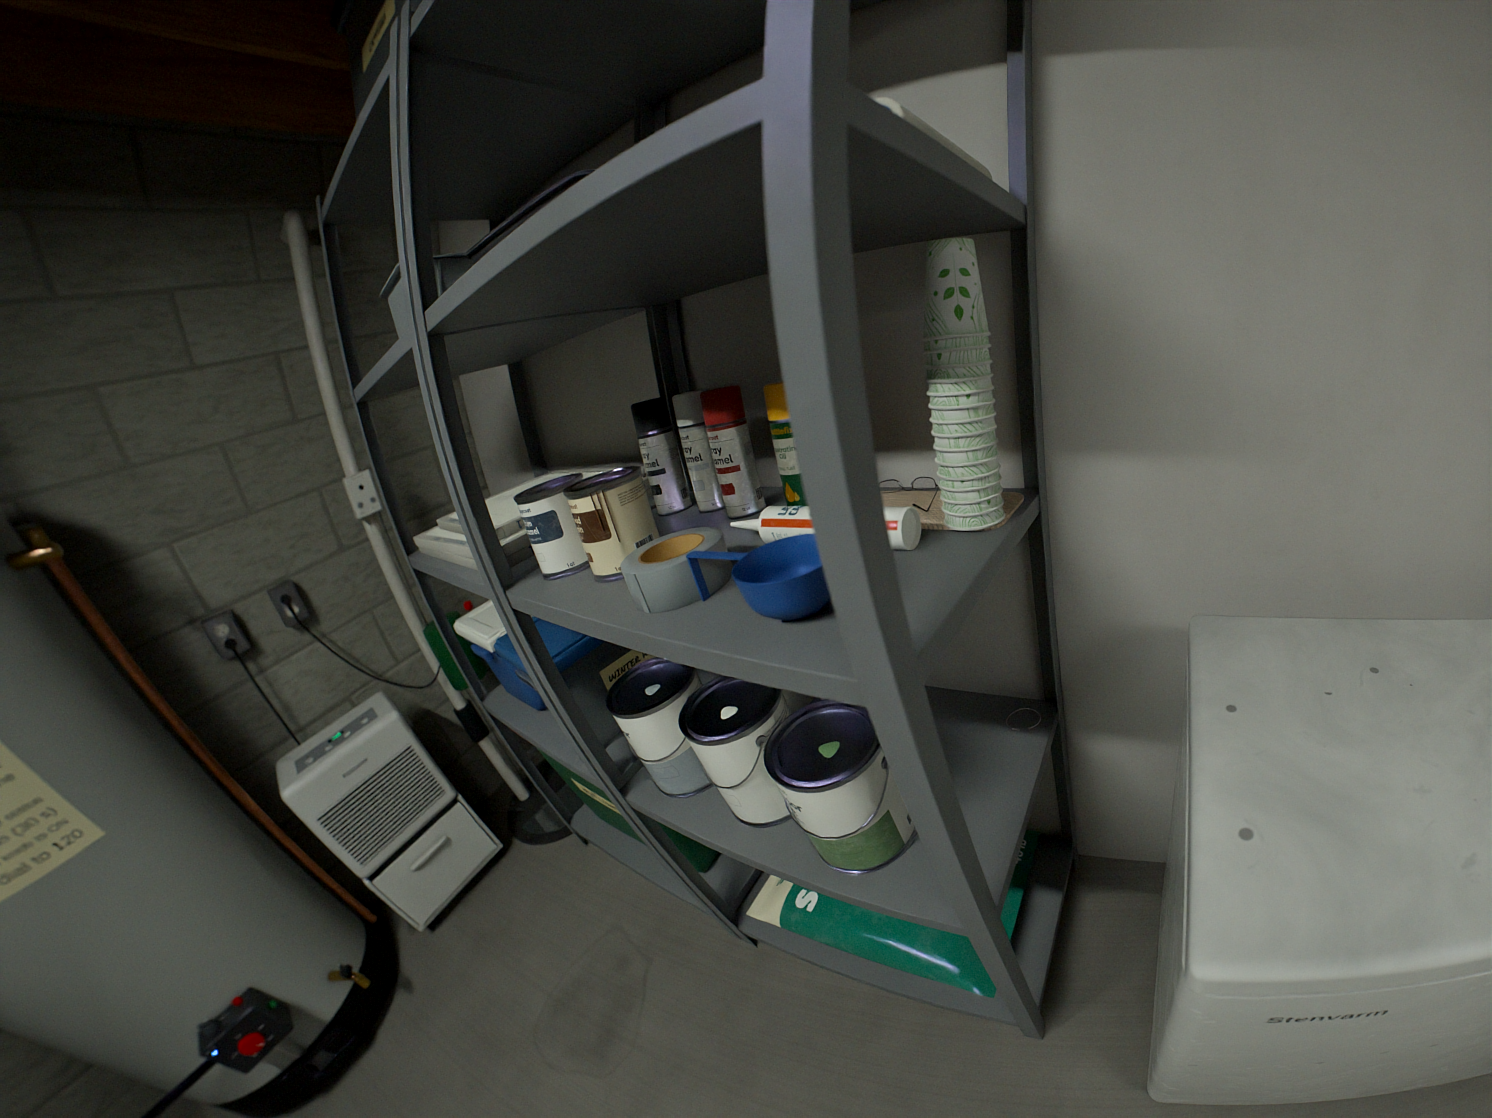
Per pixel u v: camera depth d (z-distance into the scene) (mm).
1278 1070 411
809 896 804
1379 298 590
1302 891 316
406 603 649
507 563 442
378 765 445
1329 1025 316
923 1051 678
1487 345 586
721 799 635
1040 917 910
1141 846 1109
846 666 353
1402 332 603
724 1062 550
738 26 424
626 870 892
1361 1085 474
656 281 502
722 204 303
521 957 543
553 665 512
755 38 468
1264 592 788
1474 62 425
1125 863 1131
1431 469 671
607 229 264
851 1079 595
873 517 299
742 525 565
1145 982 843
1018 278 629
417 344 281
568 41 285
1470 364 601
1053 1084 640
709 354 742
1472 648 576
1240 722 496
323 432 432
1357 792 397
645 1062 481
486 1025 358
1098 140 557
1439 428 645
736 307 702
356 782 377
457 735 841
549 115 405
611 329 743
